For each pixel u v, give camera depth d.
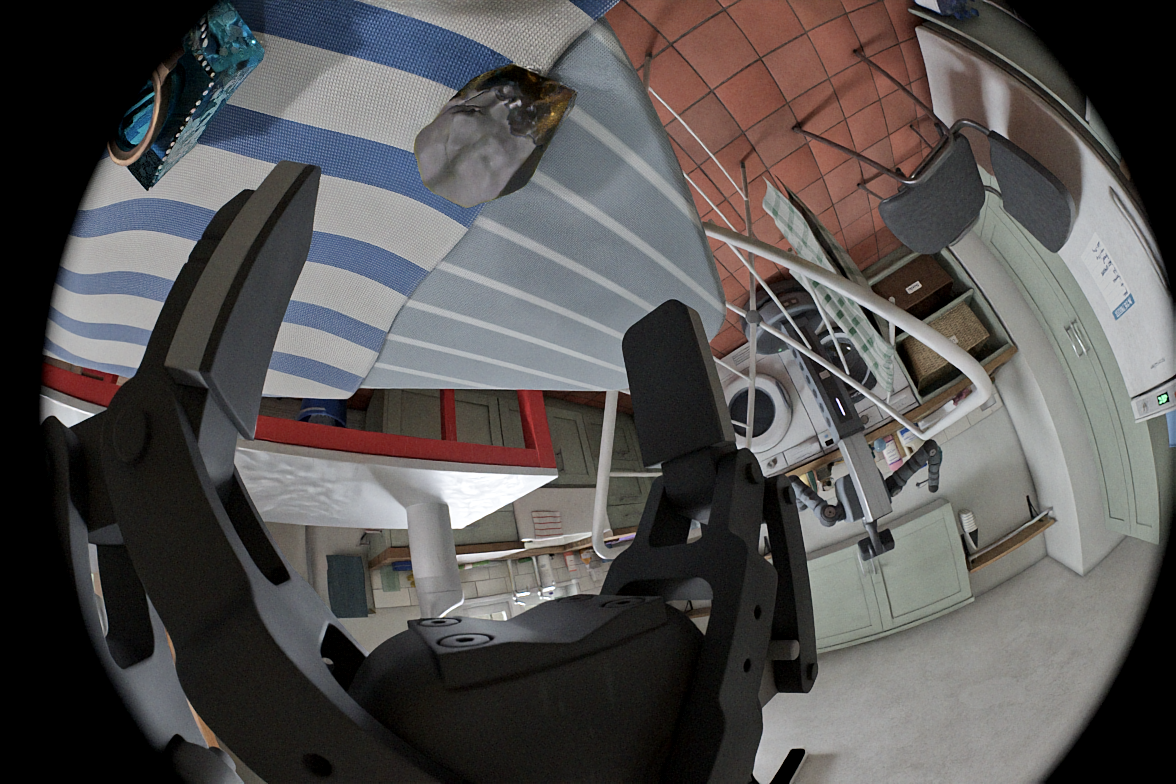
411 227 0.133
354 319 0.168
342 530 1.351
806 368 1.449
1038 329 0.780
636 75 0.099
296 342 0.163
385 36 0.051
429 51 0.065
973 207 0.587
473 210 0.138
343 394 0.223
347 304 0.157
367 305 0.164
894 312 0.228
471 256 0.163
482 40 0.068
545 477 0.610
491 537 1.393
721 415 0.071
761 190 1.070
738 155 0.921
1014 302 0.887
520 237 0.162
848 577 1.636
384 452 0.412
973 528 1.114
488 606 1.846
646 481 2.366
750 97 0.714
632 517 2.094
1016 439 1.157
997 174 0.398
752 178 1.015
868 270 1.592
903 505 1.694
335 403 1.269
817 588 1.752
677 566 0.059
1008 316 0.924
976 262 1.044
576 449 2.042
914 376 1.464
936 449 1.105
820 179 1.026
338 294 0.149
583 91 0.099
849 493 1.304
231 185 0.064
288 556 1.073
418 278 0.162
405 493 0.519
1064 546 0.600
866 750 0.633
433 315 0.192
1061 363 0.641
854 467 1.253
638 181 0.147
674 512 0.079
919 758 0.404
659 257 0.198
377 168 0.100
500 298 0.197
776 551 0.073
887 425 1.410
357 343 0.185
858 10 0.326
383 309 0.171
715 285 0.235
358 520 0.617
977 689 0.501
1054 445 0.720
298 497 0.425
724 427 0.071
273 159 0.069
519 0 0.056
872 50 0.458
